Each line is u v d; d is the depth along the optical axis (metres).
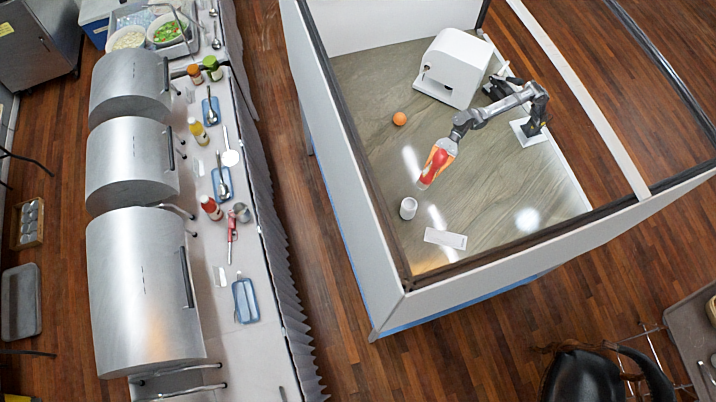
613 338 2.361
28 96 3.112
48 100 3.088
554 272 2.557
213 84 2.224
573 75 1.044
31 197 2.677
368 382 2.250
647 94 3.287
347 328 2.385
